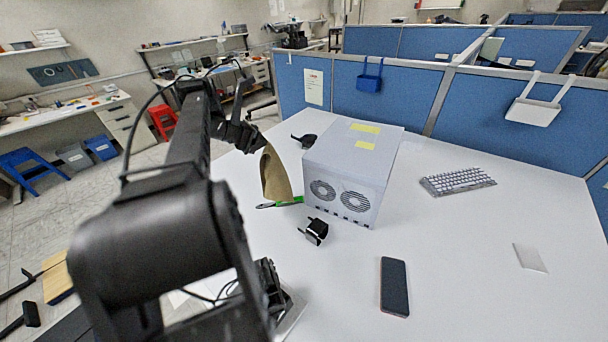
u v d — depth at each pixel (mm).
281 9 4341
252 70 3690
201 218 113
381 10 6267
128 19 2685
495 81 994
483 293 557
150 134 2873
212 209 123
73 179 2466
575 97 853
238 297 155
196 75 3145
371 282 599
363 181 611
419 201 824
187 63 3381
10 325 1249
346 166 631
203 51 3531
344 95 1611
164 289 114
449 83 1120
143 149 2897
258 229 766
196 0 3164
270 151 574
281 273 635
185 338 126
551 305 525
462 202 806
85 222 114
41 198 2228
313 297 577
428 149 1098
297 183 951
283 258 672
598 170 920
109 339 104
